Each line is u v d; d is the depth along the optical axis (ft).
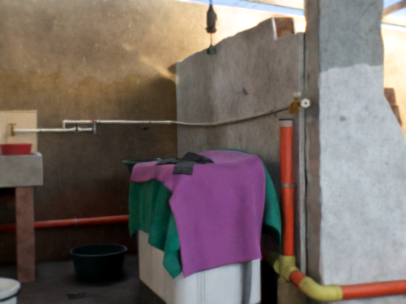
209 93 12.415
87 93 14.391
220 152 9.601
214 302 8.298
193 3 15.180
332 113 8.033
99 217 14.344
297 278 8.147
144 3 14.782
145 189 9.364
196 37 15.226
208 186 8.098
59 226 13.998
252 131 10.125
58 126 14.194
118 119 14.642
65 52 14.207
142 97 14.819
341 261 8.127
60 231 14.263
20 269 12.047
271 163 9.375
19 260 12.037
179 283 8.202
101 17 14.457
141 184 9.582
